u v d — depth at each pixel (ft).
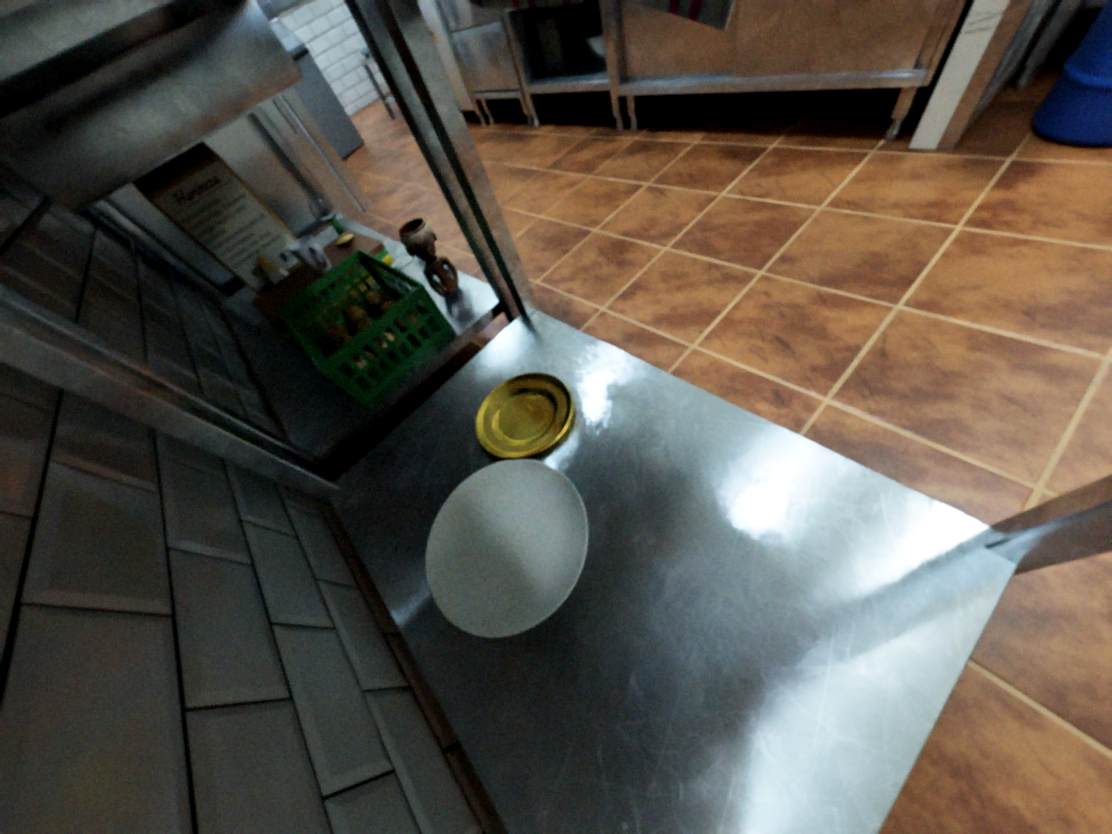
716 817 1.165
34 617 0.881
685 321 3.355
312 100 9.225
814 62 3.797
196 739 0.942
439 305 3.362
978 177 3.266
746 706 1.284
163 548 1.320
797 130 4.496
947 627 1.245
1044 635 1.690
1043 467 2.023
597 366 2.338
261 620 1.394
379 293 3.447
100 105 2.215
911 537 1.405
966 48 3.076
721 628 1.424
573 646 1.536
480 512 1.977
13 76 1.219
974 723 1.609
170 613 1.154
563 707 1.434
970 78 3.169
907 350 2.603
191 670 1.063
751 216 3.877
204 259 4.904
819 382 2.665
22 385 1.400
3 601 0.861
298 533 2.102
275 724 1.120
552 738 1.392
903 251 3.072
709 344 3.136
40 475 1.183
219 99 2.508
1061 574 1.780
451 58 7.411
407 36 1.540
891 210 3.354
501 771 1.383
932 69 3.296
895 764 1.118
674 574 1.572
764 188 4.071
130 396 1.509
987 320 2.553
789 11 3.663
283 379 3.456
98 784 0.746
